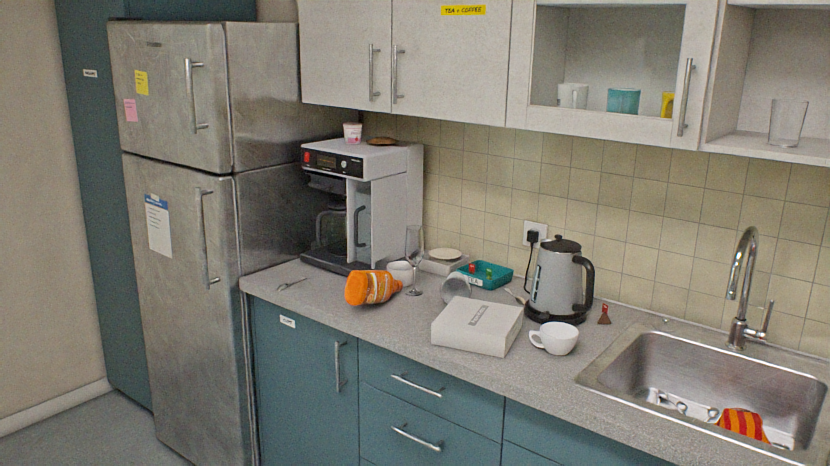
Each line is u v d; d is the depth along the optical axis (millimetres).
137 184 2331
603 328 1835
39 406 2869
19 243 2679
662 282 1903
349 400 1990
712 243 1789
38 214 2717
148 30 2068
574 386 1533
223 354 2233
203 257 2065
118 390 3142
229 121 2011
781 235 1676
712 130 1484
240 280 2137
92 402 3037
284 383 2183
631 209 1911
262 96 2077
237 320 2180
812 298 1664
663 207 1851
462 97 1799
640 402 1467
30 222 2697
